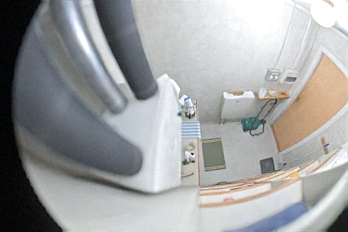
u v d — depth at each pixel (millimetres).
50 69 61
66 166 187
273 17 755
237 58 1223
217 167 1874
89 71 287
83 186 148
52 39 121
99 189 211
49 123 60
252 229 186
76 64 236
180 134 928
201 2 736
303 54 1024
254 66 1301
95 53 286
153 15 805
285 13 673
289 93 1618
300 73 1274
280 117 2013
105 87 377
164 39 1027
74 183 126
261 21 824
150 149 389
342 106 515
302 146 1203
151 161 364
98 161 161
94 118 173
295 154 1339
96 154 156
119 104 477
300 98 1395
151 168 344
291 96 1562
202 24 915
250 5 710
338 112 559
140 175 322
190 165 1185
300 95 1391
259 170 1723
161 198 342
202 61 1267
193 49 1141
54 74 72
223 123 2381
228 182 1670
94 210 71
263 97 1586
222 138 2250
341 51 381
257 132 2253
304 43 857
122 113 502
